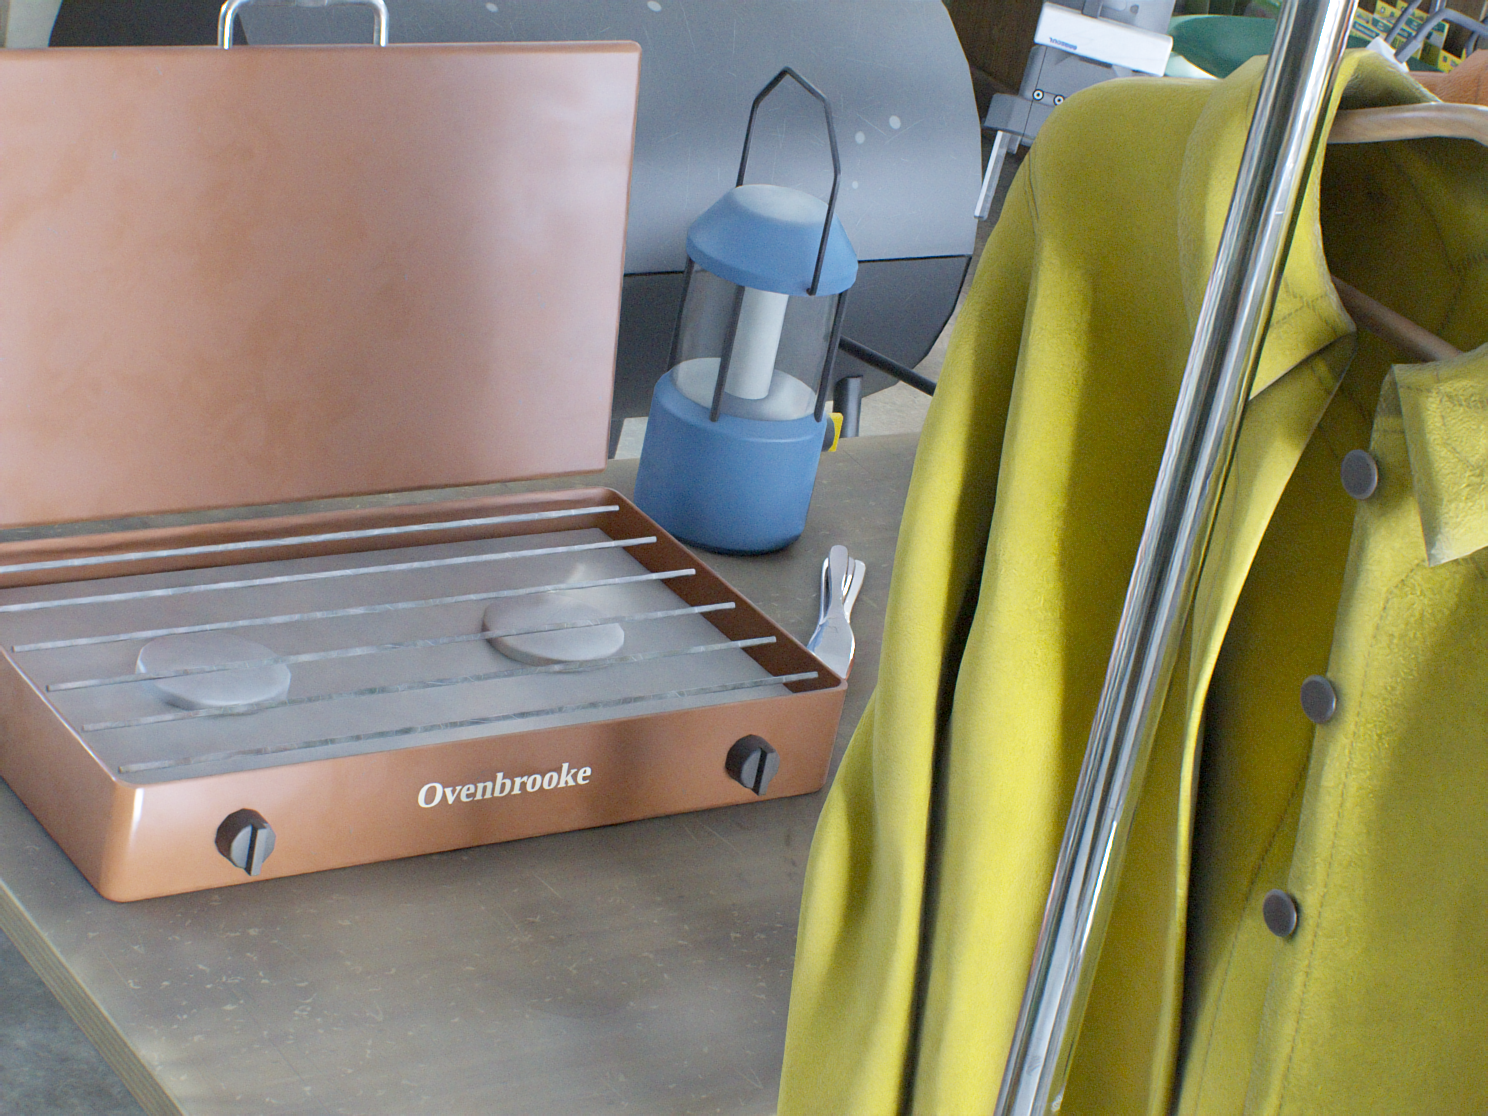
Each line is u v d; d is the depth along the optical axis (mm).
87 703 1992
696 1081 1859
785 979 1964
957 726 1570
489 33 2800
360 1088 1797
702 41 2907
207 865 1922
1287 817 1460
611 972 1937
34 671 2012
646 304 2894
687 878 2040
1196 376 1308
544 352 2269
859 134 2969
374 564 2211
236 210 2119
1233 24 4863
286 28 2705
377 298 2189
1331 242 1438
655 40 2882
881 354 2981
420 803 1984
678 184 2871
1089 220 1503
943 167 3020
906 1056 1627
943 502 1565
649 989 1929
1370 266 1424
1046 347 1515
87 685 1967
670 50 2886
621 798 2067
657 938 1977
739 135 2901
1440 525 1326
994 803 1557
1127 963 1595
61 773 1927
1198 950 1519
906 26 3028
